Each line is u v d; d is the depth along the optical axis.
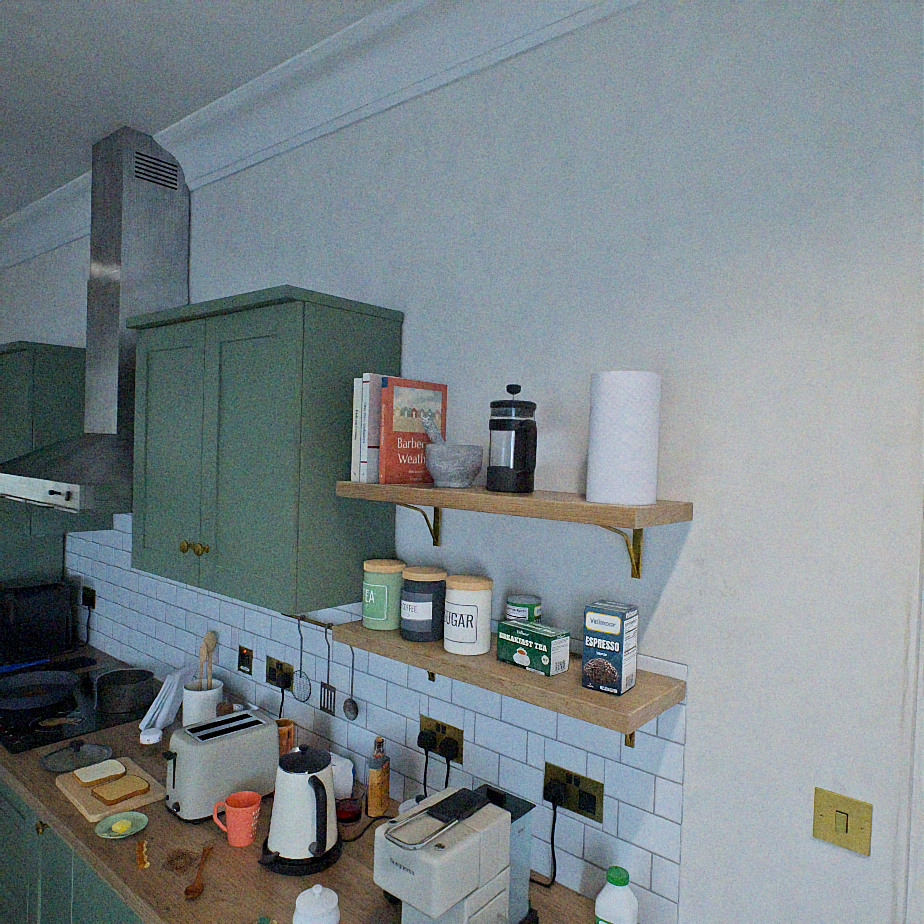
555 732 1.510
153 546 2.026
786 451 1.213
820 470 1.178
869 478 1.131
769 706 1.230
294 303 1.576
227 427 1.771
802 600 1.196
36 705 2.346
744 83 1.262
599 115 1.454
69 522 2.806
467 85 1.688
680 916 1.334
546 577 1.535
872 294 1.129
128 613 2.841
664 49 1.362
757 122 1.247
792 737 1.205
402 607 1.540
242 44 1.844
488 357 1.643
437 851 1.138
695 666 1.317
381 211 1.884
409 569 1.555
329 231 2.028
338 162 2.002
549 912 1.409
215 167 2.382
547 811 1.521
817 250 1.182
